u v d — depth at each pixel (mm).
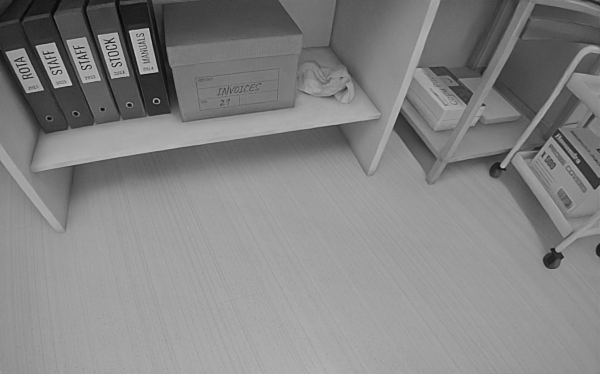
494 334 939
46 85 903
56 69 870
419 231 1165
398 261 1087
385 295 1012
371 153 1250
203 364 870
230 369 865
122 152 976
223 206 1199
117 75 940
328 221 1176
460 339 930
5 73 837
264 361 882
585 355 886
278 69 1006
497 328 950
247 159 1353
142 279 1012
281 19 987
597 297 1011
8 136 823
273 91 1064
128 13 817
